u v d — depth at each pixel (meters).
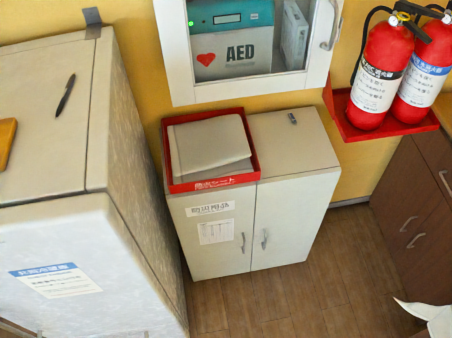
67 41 0.875
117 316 1.103
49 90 0.774
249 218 1.322
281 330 1.690
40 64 0.827
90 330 1.197
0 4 0.804
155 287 0.960
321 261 1.880
